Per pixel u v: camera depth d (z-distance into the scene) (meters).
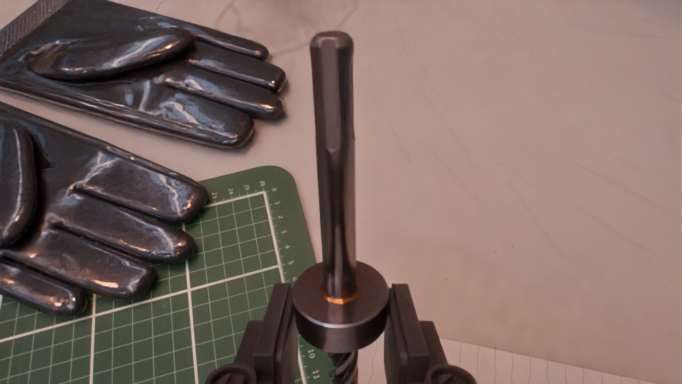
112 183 0.263
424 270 0.240
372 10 0.367
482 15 0.358
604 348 0.214
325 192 0.111
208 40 0.336
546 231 0.250
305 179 0.276
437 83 0.317
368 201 0.265
